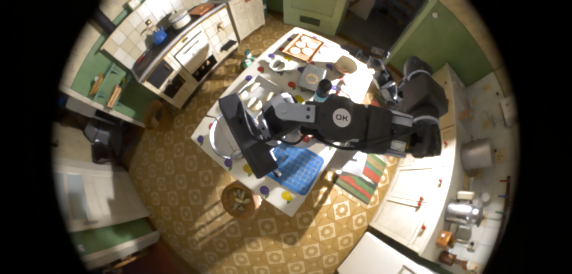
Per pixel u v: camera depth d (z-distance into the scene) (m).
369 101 1.571
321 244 1.258
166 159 1.436
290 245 1.261
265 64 0.790
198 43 1.073
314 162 0.672
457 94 0.701
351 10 1.907
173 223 1.276
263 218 1.322
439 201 0.565
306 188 0.649
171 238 1.228
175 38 0.813
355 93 0.750
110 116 1.357
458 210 0.383
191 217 1.304
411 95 0.306
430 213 0.597
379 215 1.168
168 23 0.840
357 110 0.170
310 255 1.233
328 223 1.306
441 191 0.592
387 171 1.401
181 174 1.402
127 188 1.172
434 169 0.758
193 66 1.232
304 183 0.653
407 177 1.082
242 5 1.199
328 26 1.643
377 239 0.944
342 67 0.773
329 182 1.390
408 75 0.338
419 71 0.283
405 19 1.817
